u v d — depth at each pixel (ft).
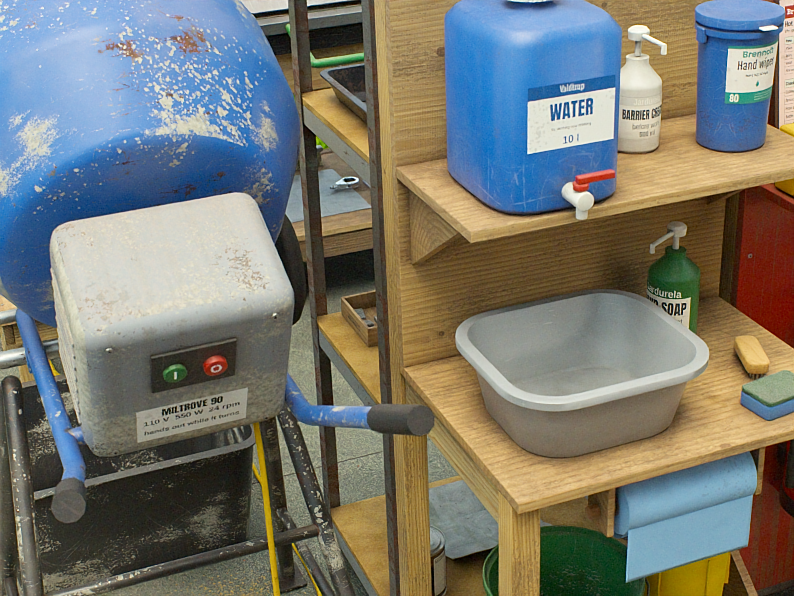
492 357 6.875
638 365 6.940
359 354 8.289
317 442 10.964
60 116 5.673
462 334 6.661
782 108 7.203
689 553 6.702
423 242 6.709
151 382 5.597
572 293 7.023
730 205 7.631
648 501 6.445
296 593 9.244
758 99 6.555
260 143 6.080
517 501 6.053
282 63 11.808
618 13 6.800
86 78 5.698
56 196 5.729
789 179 7.126
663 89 7.087
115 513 9.026
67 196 5.747
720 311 7.632
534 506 6.076
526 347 6.947
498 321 6.853
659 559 6.639
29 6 5.863
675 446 6.406
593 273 7.402
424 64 6.511
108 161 5.691
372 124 6.880
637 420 6.369
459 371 7.127
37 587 6.840
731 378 6.958
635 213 7.344
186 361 5.563
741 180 6.380
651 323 6.820
